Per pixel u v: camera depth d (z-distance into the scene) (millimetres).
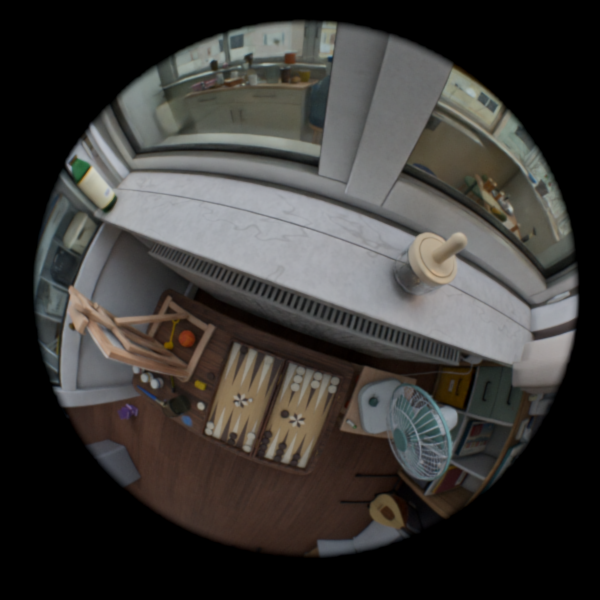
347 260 305
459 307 291
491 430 560
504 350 267
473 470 365
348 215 333
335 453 915
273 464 509
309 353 675
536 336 280
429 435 325
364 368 647
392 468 866
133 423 835
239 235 310
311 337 1139
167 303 680
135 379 582
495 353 265
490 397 560
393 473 849
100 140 191
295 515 710
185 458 815
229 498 731
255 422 580
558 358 92
